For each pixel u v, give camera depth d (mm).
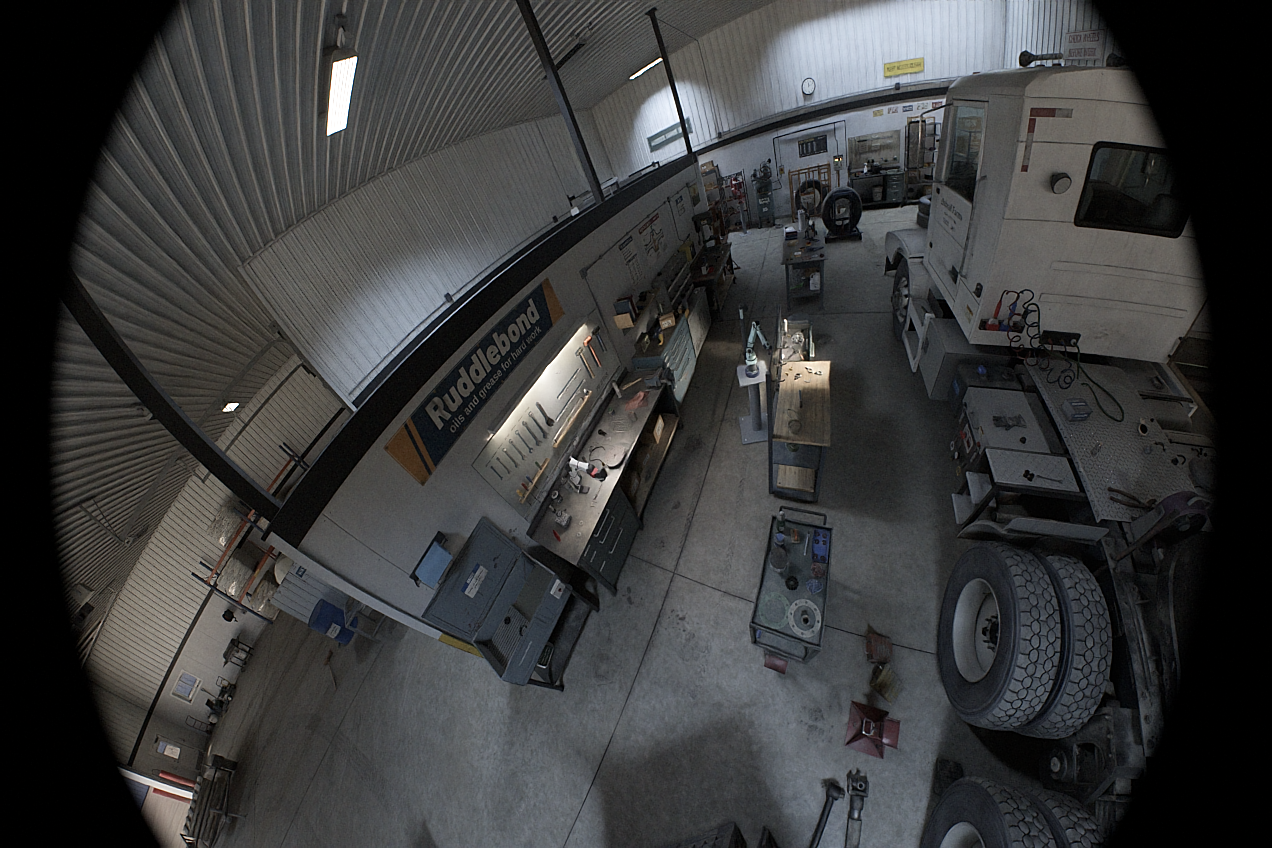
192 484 4869
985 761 857
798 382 2557
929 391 2176
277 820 1905
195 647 4309
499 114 5191
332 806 2072
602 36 4123
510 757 2187
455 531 2116
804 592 1580
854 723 1449
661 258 4599
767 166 6974
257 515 6861
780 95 5913
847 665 1707
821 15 4086
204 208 1239
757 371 2933
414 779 2216
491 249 6352
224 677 5041
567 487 2854
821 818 1166
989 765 828
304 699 3596
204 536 5161
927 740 1145
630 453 2917
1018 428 1226
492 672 2866
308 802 2126
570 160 8028
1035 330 1221
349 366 4142
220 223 1578
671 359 3930
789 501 2764
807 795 1316
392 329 4740
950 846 630
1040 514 1378
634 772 1834
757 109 6453
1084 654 470
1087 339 938
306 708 3421
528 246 7230
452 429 2052
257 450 6954
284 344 6389
